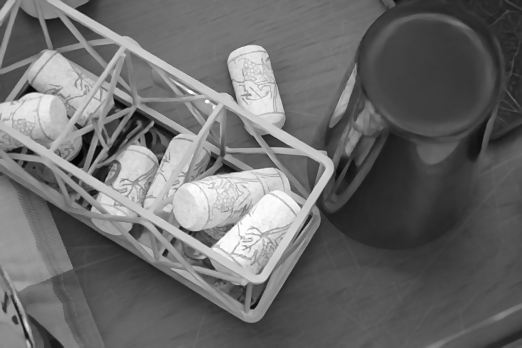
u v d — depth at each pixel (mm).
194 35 685
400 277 649
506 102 666
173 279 647
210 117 571
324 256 651
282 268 634
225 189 573
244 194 579
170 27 686
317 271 649
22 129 591
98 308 642
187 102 609
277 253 553
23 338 468
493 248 654
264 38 685
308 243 650
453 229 656
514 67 671
